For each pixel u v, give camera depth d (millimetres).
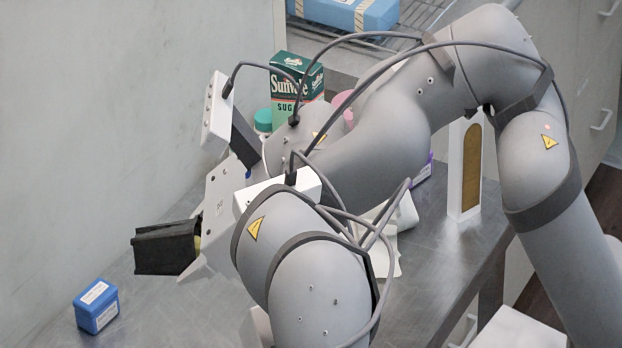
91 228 1756
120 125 1765
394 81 1165
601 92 3201
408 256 1761
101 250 1789
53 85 1609
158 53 1811
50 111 1616
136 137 1808
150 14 1771
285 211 932
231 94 1226
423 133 1147
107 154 1752
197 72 1916
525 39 1143
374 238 925
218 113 1192
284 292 803
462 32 1146
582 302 1132
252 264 926
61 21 1595
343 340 788
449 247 1773
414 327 1633
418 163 1150
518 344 1588
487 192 1881
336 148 1155
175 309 1688
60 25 1595
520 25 1152
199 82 1927
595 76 3109
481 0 2333
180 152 1923
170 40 1831
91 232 1758
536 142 1102
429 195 1883
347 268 805
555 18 2688
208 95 1215
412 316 1652
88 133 1702
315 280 796
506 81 1144
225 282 1732
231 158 1308
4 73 1516
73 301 1646
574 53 2885
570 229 1098
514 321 1626
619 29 3244
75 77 1648
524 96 1155
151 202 1881
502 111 1150
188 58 1885
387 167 1143
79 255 1743
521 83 1148
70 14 1608
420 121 1149
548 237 1103
